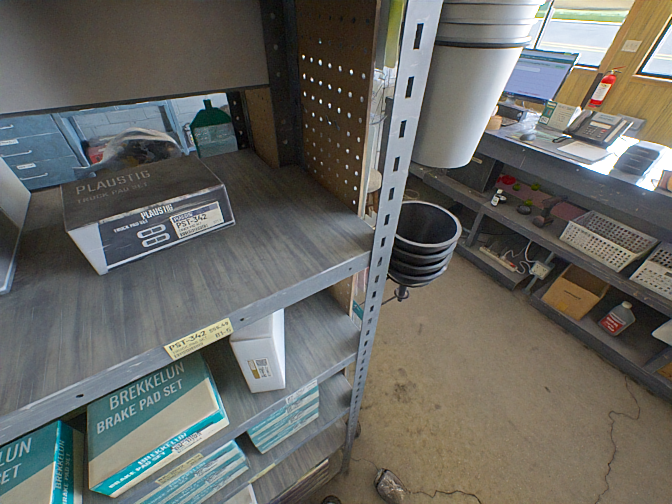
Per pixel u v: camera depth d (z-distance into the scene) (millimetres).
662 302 1474
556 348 1812
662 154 1405
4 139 2632
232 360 560
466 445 1410
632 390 1626
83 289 332
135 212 335
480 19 240
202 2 379
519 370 1700
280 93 497
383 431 1448
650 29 3587
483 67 266
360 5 307
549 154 1631
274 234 415
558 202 1808
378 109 2670
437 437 1433
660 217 1349
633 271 1631
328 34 368
